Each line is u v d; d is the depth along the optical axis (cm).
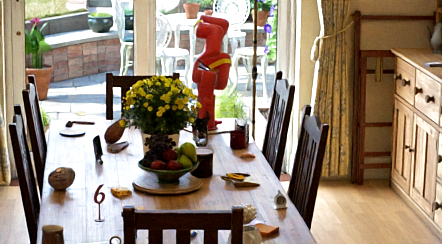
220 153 571.0
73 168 538.9
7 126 788.7
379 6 785.7
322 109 782.7
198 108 581.8
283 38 805.4
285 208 482.0
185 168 505.1
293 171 526.3
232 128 624.6
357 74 786.9
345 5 768.8
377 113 803.0
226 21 607.6
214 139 599.4
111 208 478.1
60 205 480.8
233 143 579.5
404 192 755.7
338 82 779.7
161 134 508.9
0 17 755.4
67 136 600.8
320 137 484.6
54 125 625.2
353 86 791.6
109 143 584.8
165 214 399.9
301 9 779.5
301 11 779.8
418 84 721.2
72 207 478.4
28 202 483.8
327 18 770.4
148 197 494.7
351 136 804.4
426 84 704.1
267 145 608.5
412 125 734.9
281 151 574.2
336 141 788.8
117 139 583.5
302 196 507.2
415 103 728.5
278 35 805.5
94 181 517.7
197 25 597.9
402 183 760.8
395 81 774.6
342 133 788.5
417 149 729.2
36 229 487.2
